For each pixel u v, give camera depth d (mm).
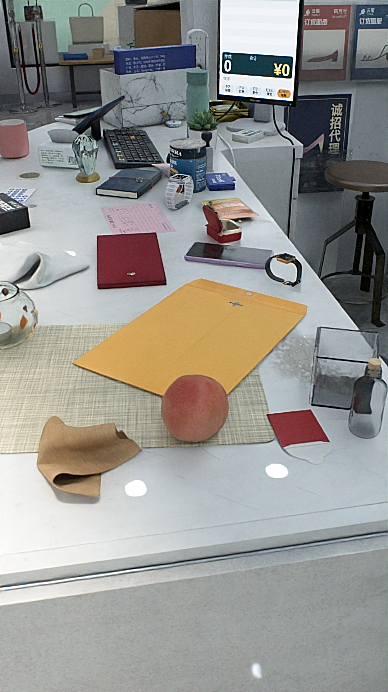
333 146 2865
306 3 2557
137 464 755
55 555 643
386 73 2725
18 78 6409
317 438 789
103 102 2188
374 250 2711
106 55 6789
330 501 703
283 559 660
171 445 780
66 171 1738
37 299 1108
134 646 683
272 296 1109
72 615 640
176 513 689
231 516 685
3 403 853
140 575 644
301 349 966
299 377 905
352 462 756
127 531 668
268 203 2035
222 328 1013
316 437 790
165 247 1295
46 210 1481
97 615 647
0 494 714
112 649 679
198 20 2522
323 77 2689
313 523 677
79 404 851
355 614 723
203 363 926
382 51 2681
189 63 2145
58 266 1215
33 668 673
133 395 867
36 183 1652
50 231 1372
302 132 2813
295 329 1017
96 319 1048
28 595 624
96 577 641
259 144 1963
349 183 2546
